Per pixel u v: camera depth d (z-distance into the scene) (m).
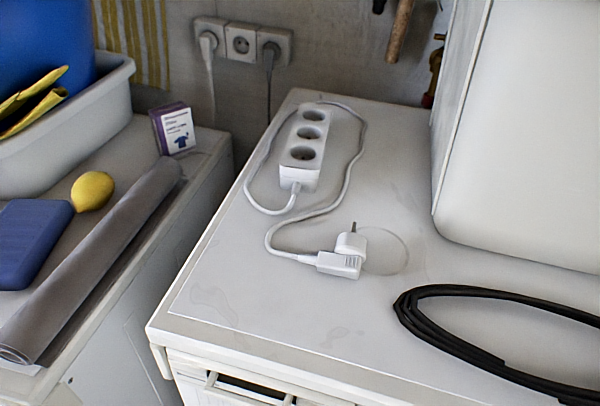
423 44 0.775
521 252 0.458
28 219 0.577
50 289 0.469
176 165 0.683
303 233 0.479
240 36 0.816
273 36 0.795
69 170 0.705
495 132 0.349
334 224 0.494
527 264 0.465
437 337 0.367
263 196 0.527
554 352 0.382
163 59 0.949
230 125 1.036
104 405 0.585
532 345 0.386
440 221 0.475
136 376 0.666
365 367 0.357
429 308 0.409
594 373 0.369
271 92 0.934
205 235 0.467
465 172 0.398
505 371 0.347
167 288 0.706
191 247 0.774
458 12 0.526
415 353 0.370
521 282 0.444
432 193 0.537
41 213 0.588
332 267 0.416
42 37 0.562
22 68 0.565
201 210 0.783
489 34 0.326
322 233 0.481
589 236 0.411
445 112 0.514
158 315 0.384
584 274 0.459
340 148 0.629
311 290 0.415
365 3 0.752
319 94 0.773
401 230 0.494
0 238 0.547
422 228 0.499
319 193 0.539
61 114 0.629
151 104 1.059
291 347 0.367
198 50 0.861
